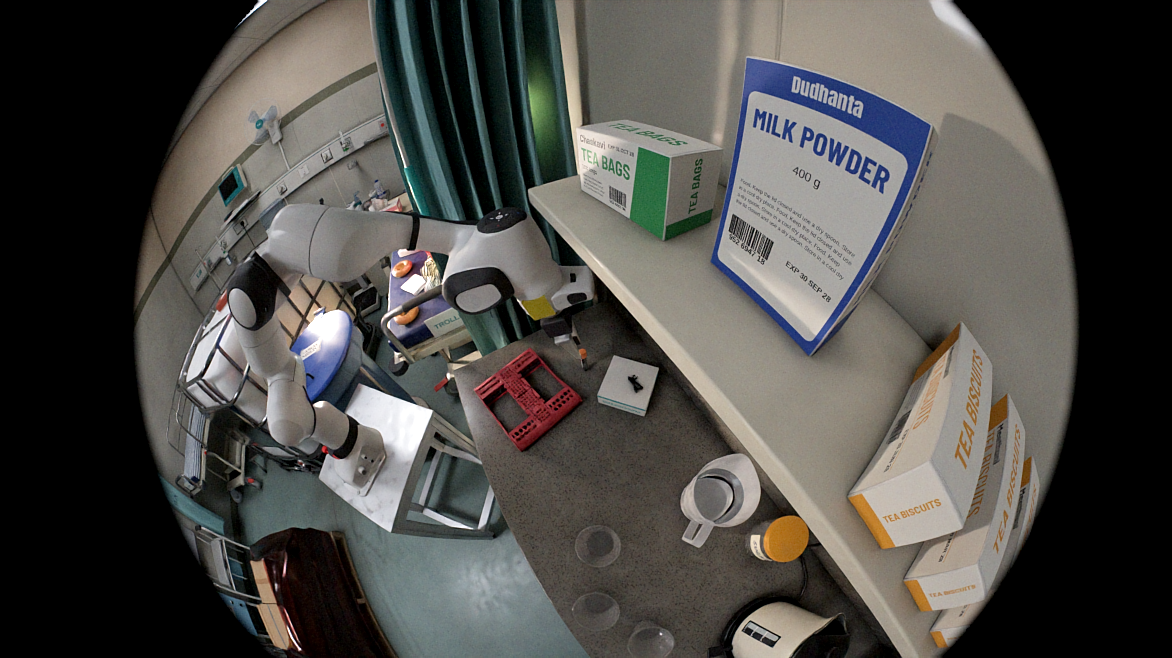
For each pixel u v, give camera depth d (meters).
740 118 0.135
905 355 0.154
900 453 0.084
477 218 0.567
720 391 0.154
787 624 0.211
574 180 0.343
